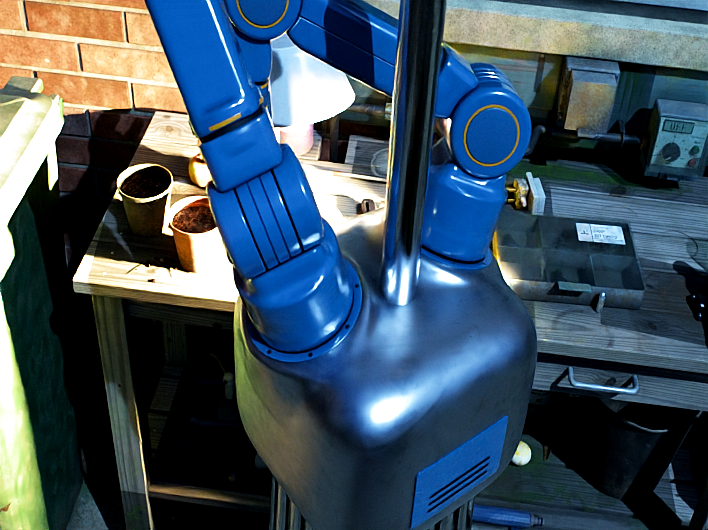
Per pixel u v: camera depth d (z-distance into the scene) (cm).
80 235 233.0
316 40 114.4
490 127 119.0
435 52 101.1
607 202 193.3
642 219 189.7
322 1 112.6
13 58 207.1
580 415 206.5
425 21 98.4
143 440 194.7
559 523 202.7
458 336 117.6
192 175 185.3
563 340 162.4
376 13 116.9
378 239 128.2
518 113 118.9
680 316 168.9
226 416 215.0
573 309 168.4
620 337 163.8
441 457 117.8
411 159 107.9
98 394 235.6
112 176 221.9
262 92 117.9
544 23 185.3
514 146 120.7
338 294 112.6
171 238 176.0
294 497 125.8
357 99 201.3
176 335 224.7
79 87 209.2
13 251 173.6
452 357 115.7
